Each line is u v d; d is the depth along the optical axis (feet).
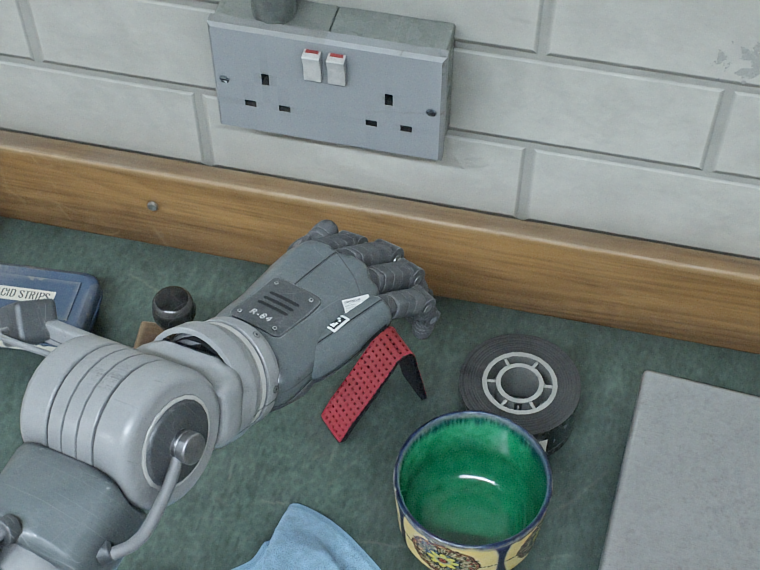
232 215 3.143
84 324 3.019
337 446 2.938
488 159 2.888
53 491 1.928
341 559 2.761
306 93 2.694
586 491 2.870
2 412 2.992
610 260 2.963
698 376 3.056
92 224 3.296
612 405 3.007
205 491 2.868
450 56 2.629
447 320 3.154
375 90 2.644
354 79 2.633
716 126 2.668
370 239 3.096
